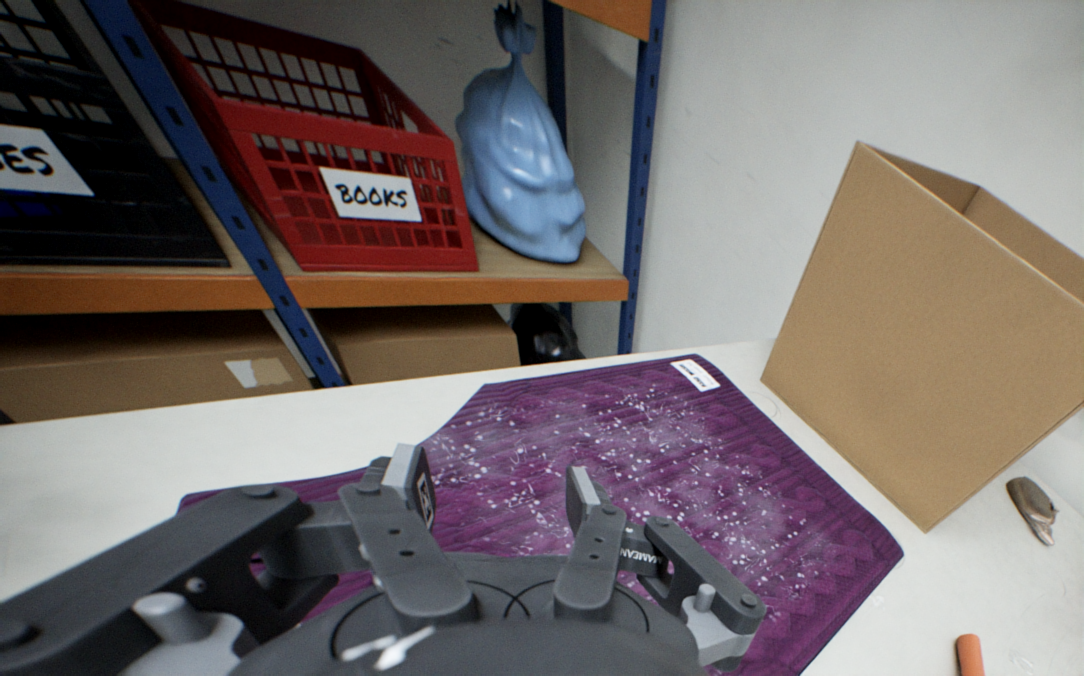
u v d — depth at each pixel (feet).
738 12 2.255
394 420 1.019
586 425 1.170
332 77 2.612
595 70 3.092
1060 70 1.581
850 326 1.363
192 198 2.327
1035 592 1.618
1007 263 1.026
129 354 2.223
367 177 2.212
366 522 0.245
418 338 3.005
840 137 2.186
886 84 1.958
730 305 3.205
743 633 0.335
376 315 2.980
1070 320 1.000
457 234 2.802
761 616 0.326
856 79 2.029
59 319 2.191
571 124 3.517
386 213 2.363
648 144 2.864
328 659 0.187
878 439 1.496
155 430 0.819
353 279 2.445
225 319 2.536
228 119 1.820
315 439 0.924
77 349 2.143
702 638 0.317
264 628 0.250
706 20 2.388
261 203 2.235
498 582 0.266
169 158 2.426
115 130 2.233
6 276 1.751
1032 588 1.626
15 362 2.016
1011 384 1.144
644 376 1.383
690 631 0.293
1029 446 1.190
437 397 1.102
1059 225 1.770
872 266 1.232
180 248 2.018
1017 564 1.680
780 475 1.361
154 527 0.214
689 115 2.728
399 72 2.758
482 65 2.959
